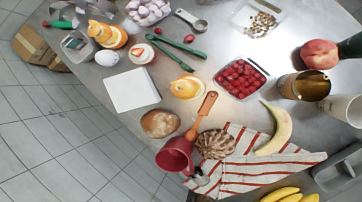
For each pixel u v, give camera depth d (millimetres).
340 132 406
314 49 327
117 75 453
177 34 441
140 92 446
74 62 456
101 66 489
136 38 460
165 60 456
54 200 573
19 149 630
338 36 372
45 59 1089
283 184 452
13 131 668
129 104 456
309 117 416
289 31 394
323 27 376
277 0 385
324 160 417
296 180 444
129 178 1011
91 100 1390
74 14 481
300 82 406
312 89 380
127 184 956
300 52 374
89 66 496
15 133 669
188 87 331
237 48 423
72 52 482
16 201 454
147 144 500
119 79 450
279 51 406
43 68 1191
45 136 797
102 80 495
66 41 437
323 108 377
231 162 464
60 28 496
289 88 340
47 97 1017
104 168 934
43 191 570
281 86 383
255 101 434
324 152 417
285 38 399
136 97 449
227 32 420
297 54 400
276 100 425
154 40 444
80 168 812
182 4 427
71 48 454
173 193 1183
